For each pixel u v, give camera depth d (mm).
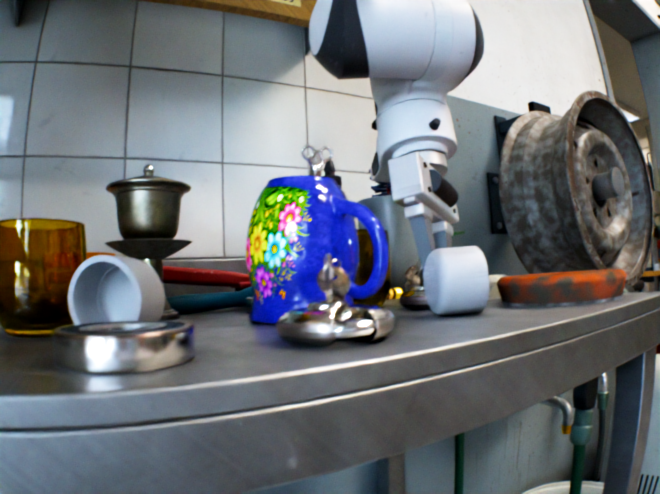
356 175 820
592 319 291
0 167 546
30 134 569
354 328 235
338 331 234
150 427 155
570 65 1248
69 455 139
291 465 179
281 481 176
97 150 616
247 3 545
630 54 3255
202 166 689
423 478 846
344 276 288
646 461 881
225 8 540
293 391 182
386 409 203
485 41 1048
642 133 5021
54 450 136
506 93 1062
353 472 773
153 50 664
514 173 798
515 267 1015
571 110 703
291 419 181
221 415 169
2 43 547
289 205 361
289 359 211
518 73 1099
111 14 633
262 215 370
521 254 812
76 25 606
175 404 160
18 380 155
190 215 675
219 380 170
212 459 164
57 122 589
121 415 150
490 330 264
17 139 559
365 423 197
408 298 436
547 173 749
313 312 245
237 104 724
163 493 153
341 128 814
